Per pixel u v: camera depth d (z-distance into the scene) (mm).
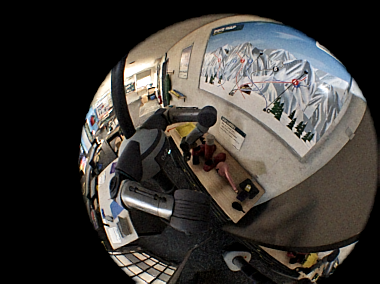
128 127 164
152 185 1426
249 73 395
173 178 1641
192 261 432
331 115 208
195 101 986
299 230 195
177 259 809
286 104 370
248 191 759
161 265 478
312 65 121
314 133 328
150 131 242
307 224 185
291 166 532
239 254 287
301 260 78
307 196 315
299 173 502
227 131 835
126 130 162
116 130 993
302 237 157
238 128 722
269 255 176
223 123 821
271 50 198
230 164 887
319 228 126
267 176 735
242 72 418
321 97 205
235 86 521
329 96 165
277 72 288
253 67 350
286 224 289
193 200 155
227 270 199
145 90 3614
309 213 219
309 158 413
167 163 1778
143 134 219
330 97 163
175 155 1411
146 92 3819
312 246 90
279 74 289
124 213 482
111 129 880
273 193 761
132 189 125
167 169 1706
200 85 753
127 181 139
